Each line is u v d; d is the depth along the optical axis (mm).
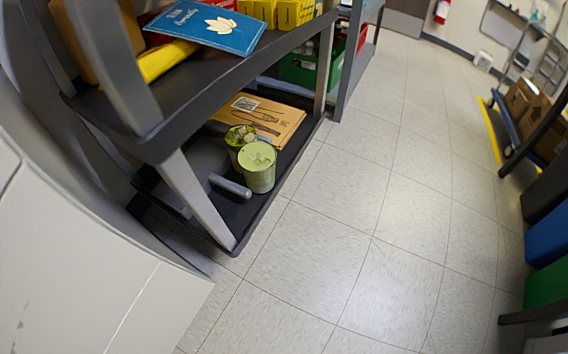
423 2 1442
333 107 1014
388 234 650
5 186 63
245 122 677
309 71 874
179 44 260
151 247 294
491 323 408
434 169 795
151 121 155
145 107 143
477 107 1110
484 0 1047
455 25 1524
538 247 441
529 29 848
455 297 499
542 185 508
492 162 818
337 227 674
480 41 1449
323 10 391
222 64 266
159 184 571
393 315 503
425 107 1048
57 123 309
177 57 261
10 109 90
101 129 199
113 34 89
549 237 388
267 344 479
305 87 946
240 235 492
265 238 659
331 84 885
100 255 161
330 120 958
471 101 1148
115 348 194
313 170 801
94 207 191
